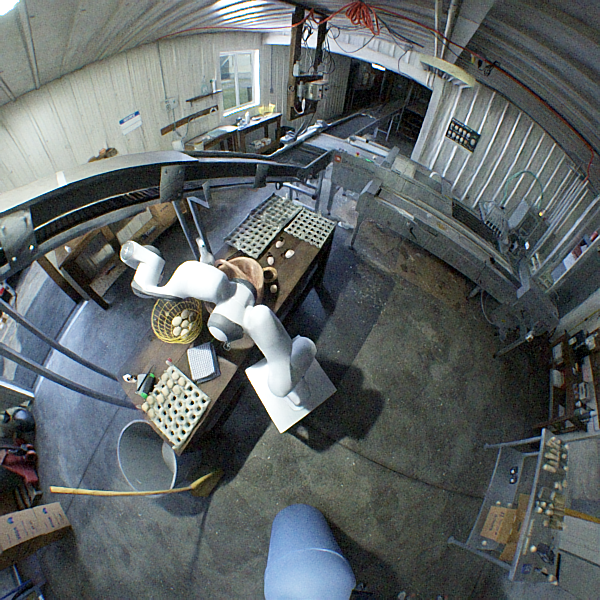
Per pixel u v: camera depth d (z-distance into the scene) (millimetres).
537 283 1261
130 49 790
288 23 1351
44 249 333
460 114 1703
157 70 1279
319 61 1333
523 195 1738
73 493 233
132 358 1020
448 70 862
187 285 593
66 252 1230
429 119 2034
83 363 914
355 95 6174
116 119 1278
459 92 1471
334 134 2713
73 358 822
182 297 639
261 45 2148
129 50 791
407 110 5363
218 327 587
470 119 1653
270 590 369
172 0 321
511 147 1459
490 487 962
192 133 2373
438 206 1901
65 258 1193
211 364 994
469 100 1461
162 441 1359
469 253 1650
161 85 1481
